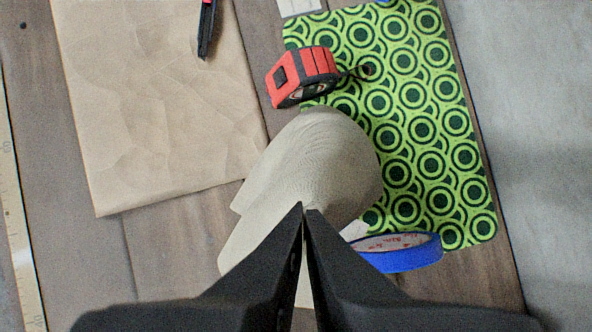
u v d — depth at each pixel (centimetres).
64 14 37.1
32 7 37.9
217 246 36.7
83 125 36.2
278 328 7.7
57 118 37.0
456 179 38.0
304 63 30.8
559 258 31.6
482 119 38.7
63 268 35.8
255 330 5.8
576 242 29.2
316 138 24.0
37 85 37.2
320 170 15.4
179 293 36.2
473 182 38.1
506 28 31.7
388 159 37.9
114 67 36.9
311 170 15.6
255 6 39.0
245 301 6.1
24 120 36.8
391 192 37.6
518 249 37.5
